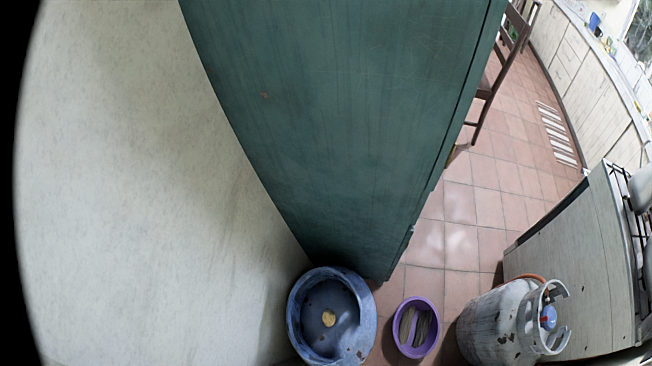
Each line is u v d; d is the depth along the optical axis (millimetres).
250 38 206
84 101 63
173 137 204
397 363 952
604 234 415
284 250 639
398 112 261
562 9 1576
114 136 110
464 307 974
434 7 162
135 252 144
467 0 149
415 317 1050
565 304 557
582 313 451
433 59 201
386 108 260
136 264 144
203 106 255
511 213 1317
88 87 65
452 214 1315
